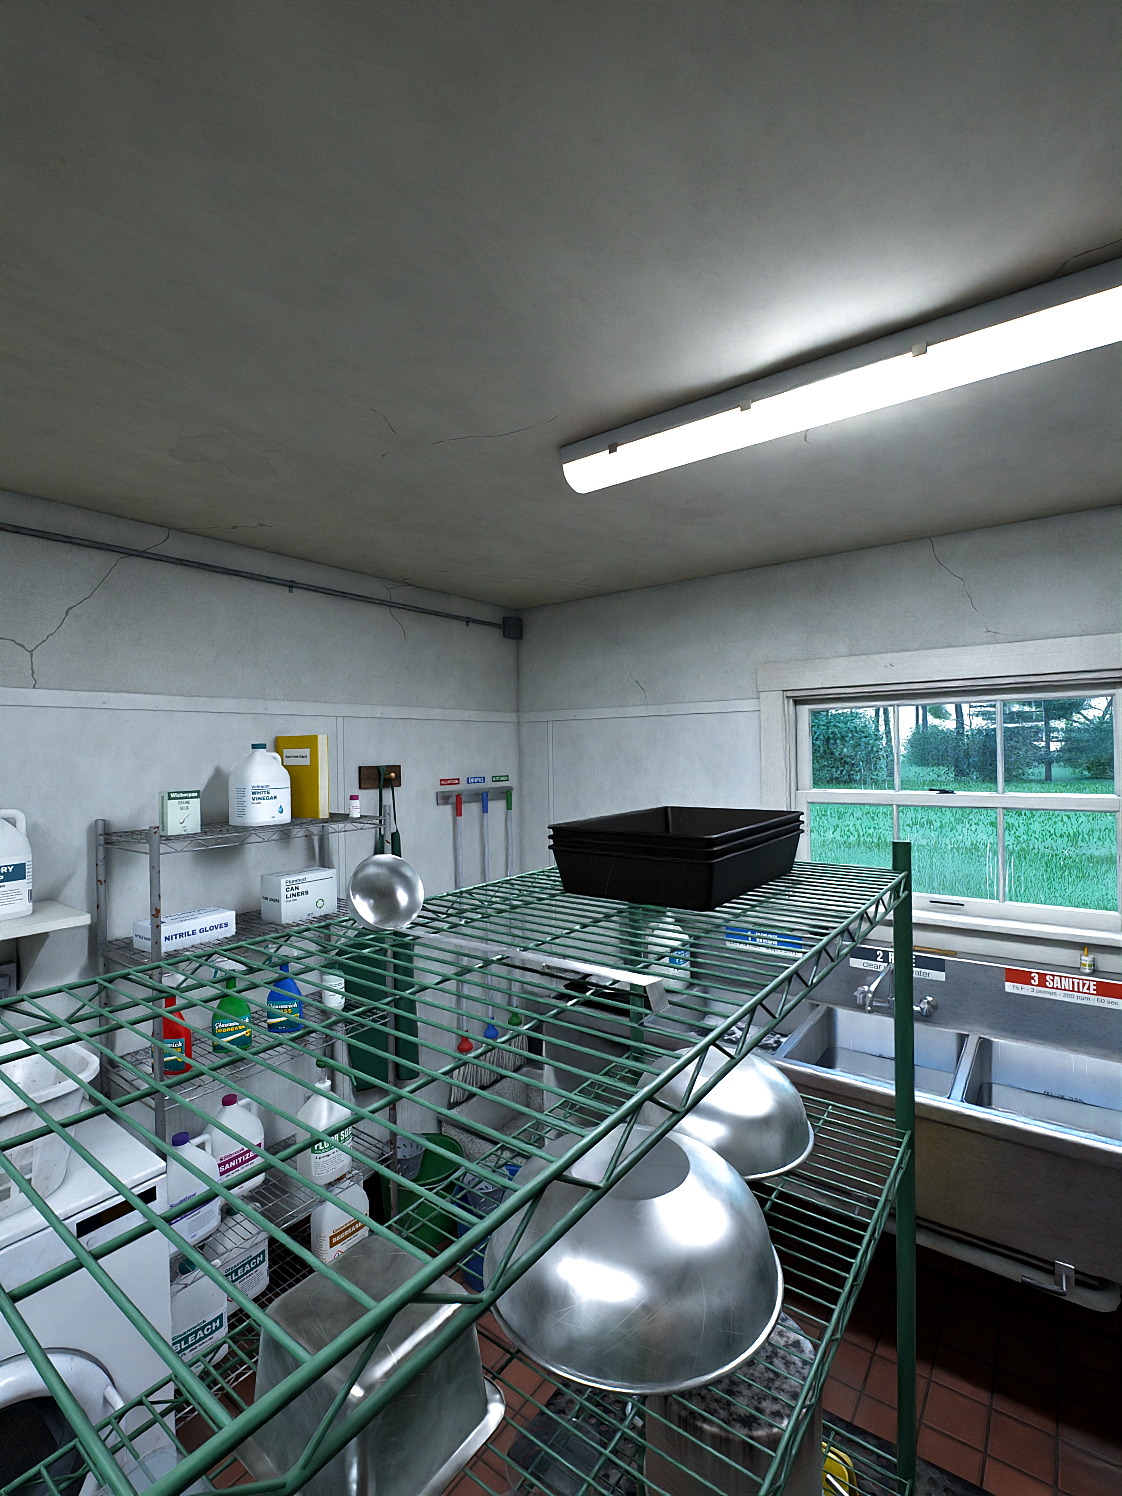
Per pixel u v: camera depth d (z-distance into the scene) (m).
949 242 0.948
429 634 2.969
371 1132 2.671
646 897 0.754
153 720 2.057
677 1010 2.480
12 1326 0.206
